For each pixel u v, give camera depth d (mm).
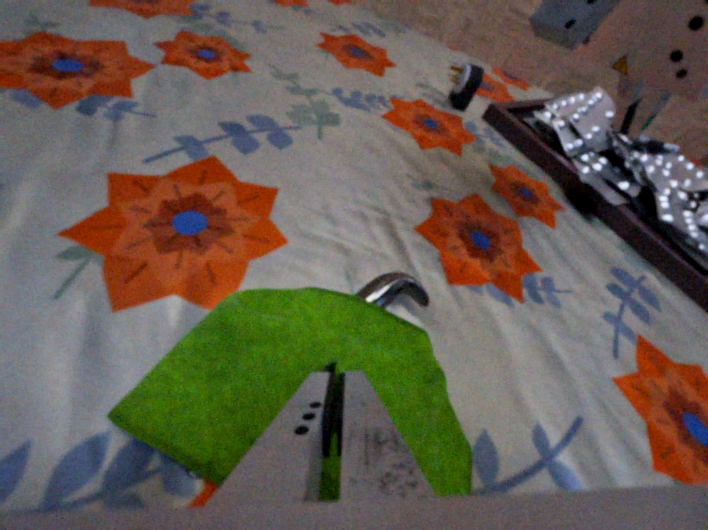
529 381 202
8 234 164
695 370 254
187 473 127
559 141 418
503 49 579
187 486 126
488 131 417
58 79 243
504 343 215
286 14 459
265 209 225
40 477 116
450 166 334
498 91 526
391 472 51
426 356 183
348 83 382
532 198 344
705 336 285
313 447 59
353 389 89
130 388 140
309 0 526
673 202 384
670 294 310
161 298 167
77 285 159
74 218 180
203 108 273
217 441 133
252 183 236
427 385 147
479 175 341
